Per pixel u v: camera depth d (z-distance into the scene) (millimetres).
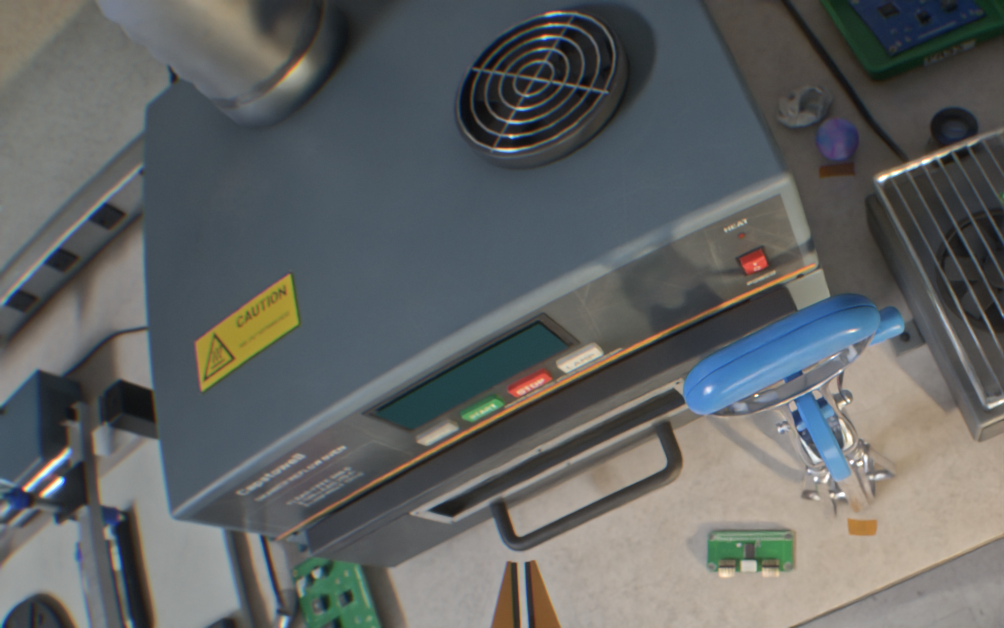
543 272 411
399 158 432
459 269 417
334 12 437
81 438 563
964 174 572
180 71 374
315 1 415
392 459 503
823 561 636
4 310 639
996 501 630
